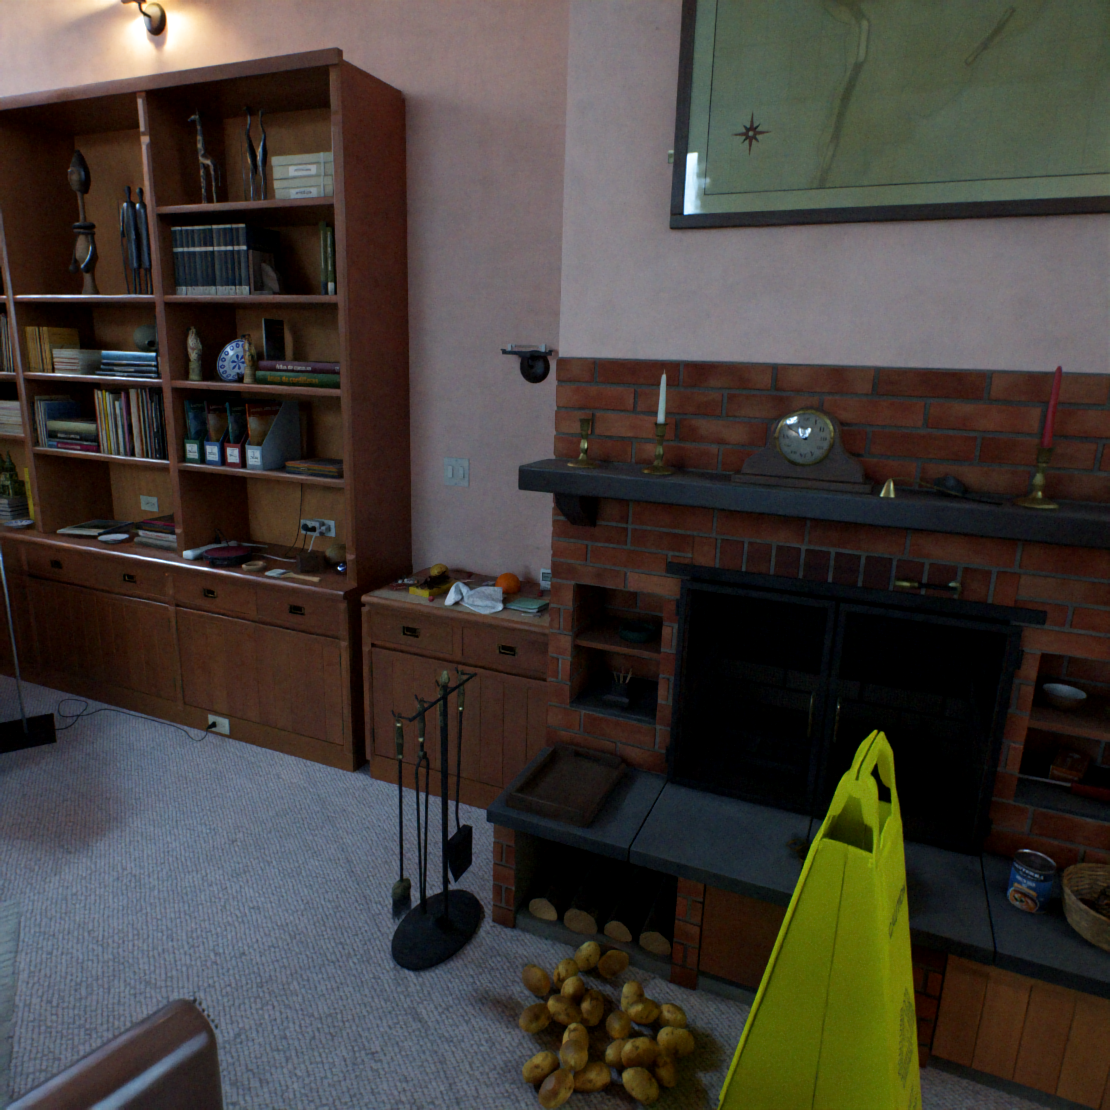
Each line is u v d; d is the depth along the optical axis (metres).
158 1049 1.217
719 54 1.955
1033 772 2.183
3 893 2.417
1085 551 1.869
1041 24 1.694
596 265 2.198
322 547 3.556
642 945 2.209
